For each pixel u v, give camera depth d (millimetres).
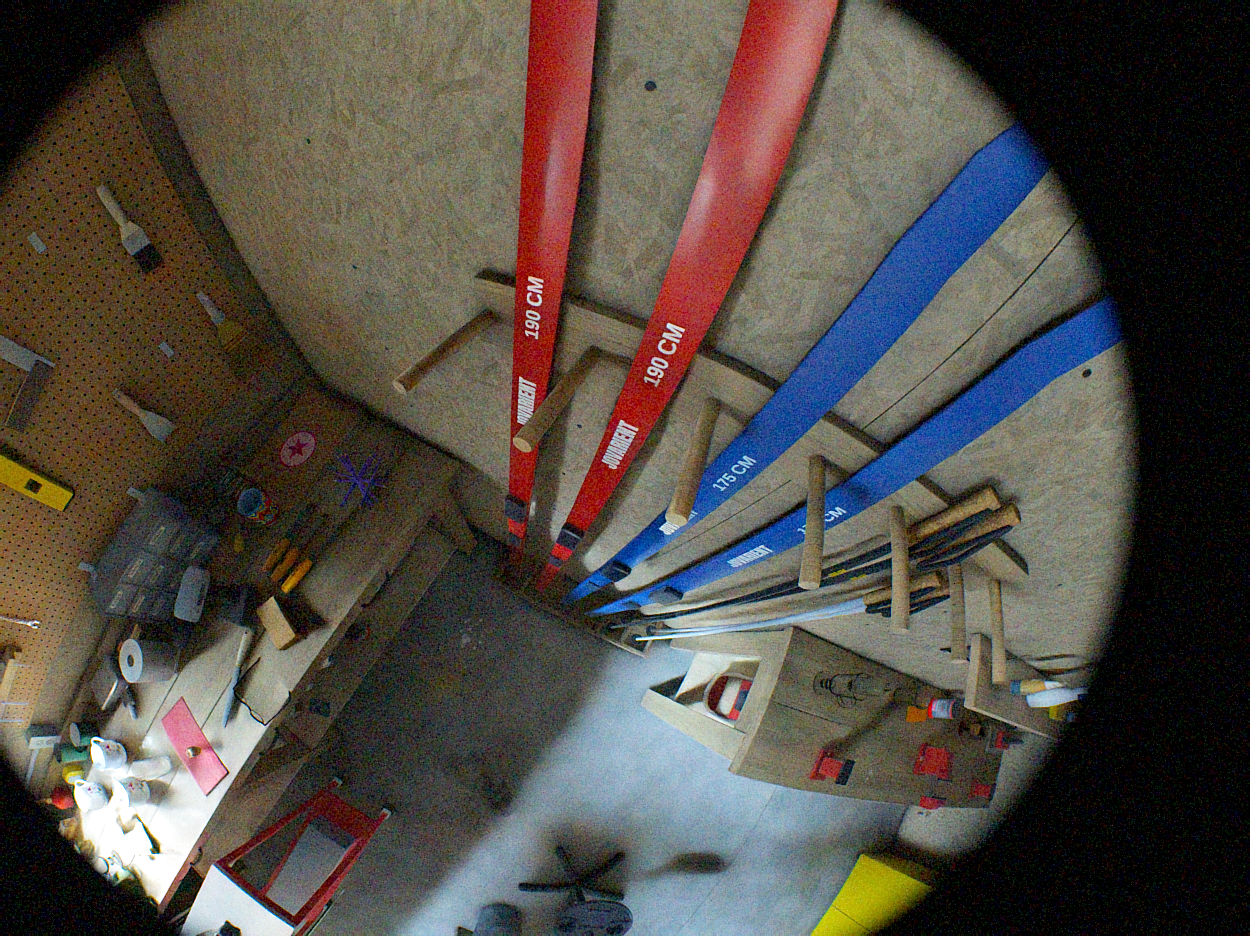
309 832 638
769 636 771
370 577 703
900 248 103
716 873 692
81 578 395
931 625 342
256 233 454
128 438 476
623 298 283
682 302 229
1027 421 100
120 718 383
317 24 104
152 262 362
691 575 568
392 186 275
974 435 134
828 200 123
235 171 317
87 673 383
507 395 526
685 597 921
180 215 361
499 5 90
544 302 296
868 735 474
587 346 331
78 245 209
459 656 1361
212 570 672
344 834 700
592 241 248
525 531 868
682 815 919
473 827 917
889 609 304
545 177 196
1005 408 103
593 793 1019
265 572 687
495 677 1316
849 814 716
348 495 798
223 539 720
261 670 561
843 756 459
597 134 165
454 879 743
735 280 211
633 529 701
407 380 288
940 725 413
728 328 249
